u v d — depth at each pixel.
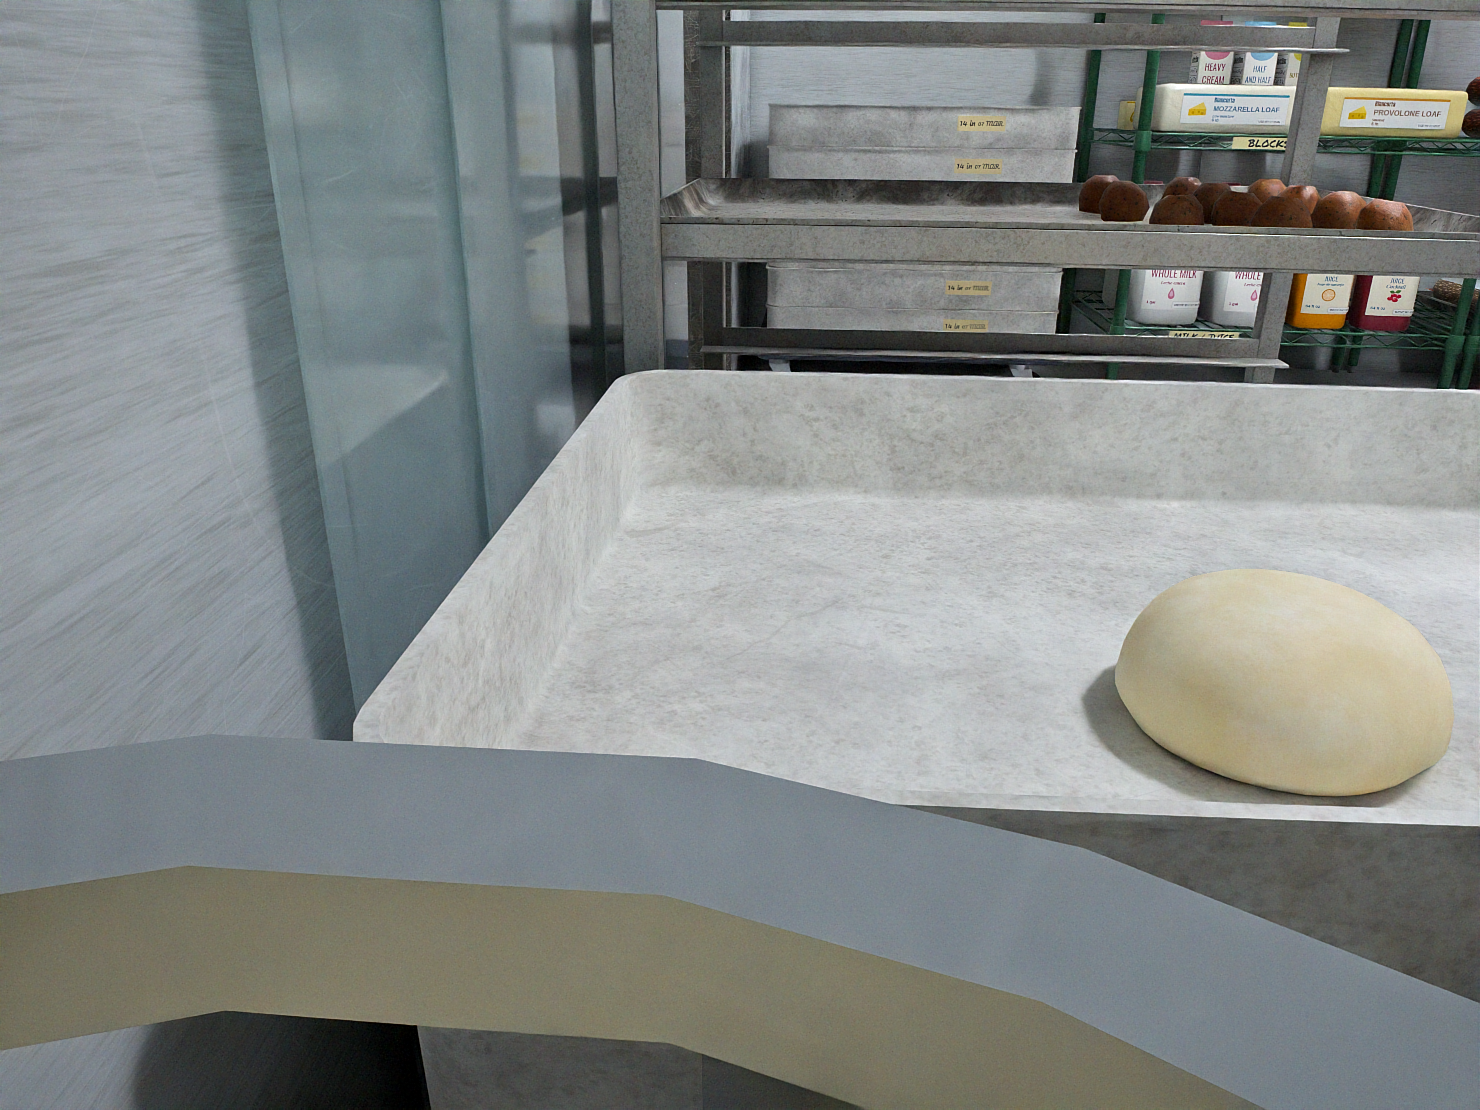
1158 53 2.075
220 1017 0.355
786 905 0.070
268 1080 0.388
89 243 0.279
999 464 0.689
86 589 0.283
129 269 0.296
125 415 0.297
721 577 0.580
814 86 2.638
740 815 0.074
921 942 0.067
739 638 0.514
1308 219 0.791
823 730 0.439
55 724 0.272
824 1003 0.071
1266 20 2.510
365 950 0.076
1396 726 0.381
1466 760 0.419
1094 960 0.064
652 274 0.714
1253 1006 0.060
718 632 0.520
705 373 0.679
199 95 0.326
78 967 0.075
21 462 0.258
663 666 0.488
